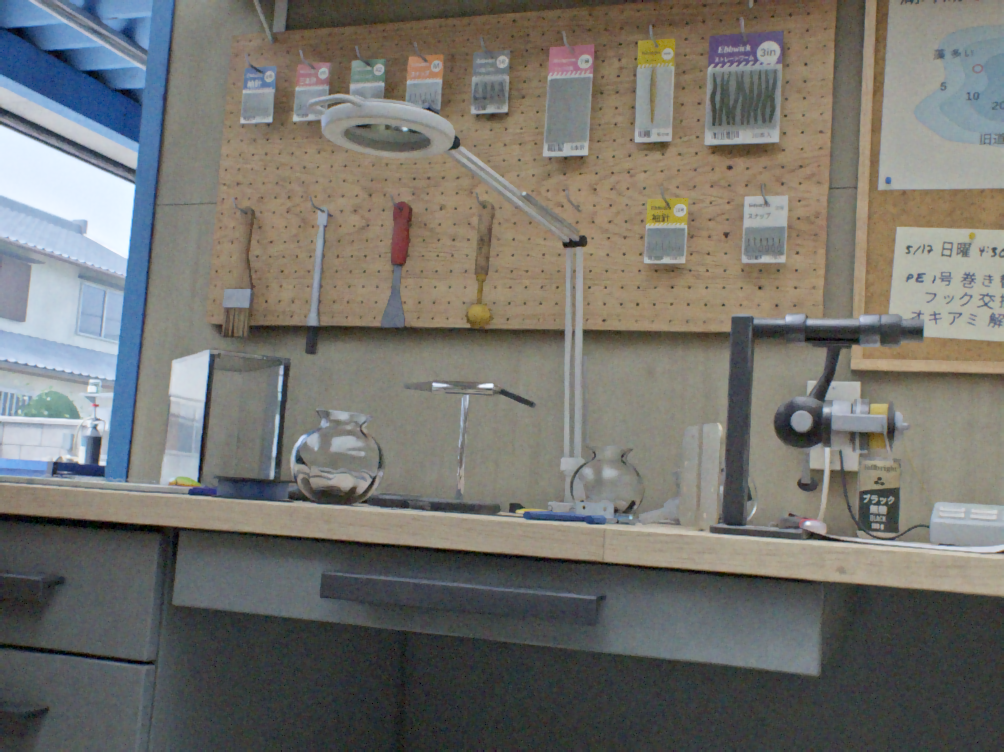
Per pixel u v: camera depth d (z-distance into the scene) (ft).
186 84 6.760
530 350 5.871
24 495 3.954
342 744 5.115
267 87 6.372
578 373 5.551
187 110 6.736
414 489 5.986
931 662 4.934
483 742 5.528
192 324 6.549
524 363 5.873
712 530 3.365
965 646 4.899
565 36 5.681
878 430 3.293
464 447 4.646
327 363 6.240
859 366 5.281
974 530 4.360
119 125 16.362
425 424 6.010
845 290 5.400
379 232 6.144
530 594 3.286
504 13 6.146
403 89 6.200
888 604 5.016
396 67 6.230
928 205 5.281
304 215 6.306
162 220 6.701
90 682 3.856
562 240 5.585
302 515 3.603
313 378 6.257
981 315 5.148
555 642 3.360
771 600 3.177
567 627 3.353
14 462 15.635
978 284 5.168
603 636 3.316
